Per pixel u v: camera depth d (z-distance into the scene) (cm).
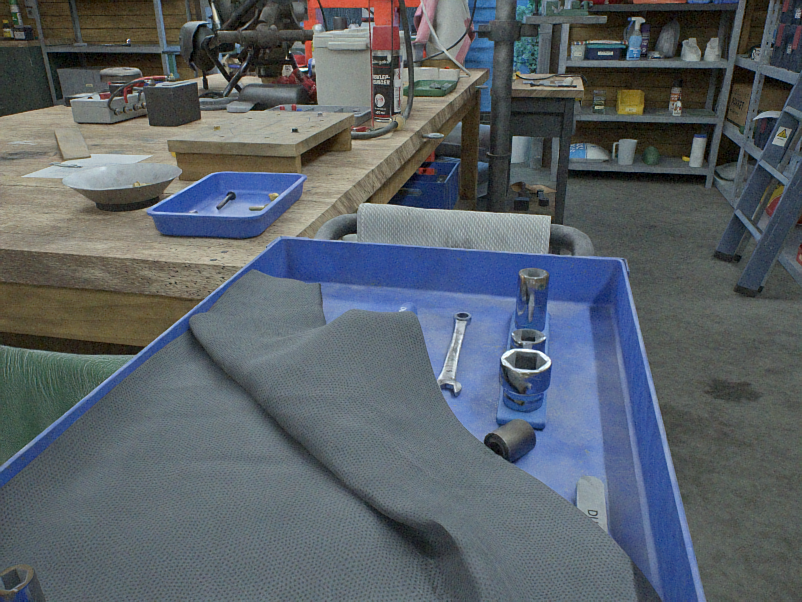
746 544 146.1
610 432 42.2
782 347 229.7
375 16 295.3
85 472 35.4
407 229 67.0
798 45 307.7
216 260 68.4
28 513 32.5
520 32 223.5
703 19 432.5
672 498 30.4
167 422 38.8
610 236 341.2
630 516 35.3
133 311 77.1
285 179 90.9
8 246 73.0
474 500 34.1
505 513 33.4
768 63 360.4
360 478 32.5
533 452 40.4
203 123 149.9
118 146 125.6
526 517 33.2
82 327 79.8
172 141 96.7
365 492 31.9
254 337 46.0
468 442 39.0
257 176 91.3
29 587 21.8
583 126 474.9
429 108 169.1
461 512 32.6
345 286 64.5
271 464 35.5
